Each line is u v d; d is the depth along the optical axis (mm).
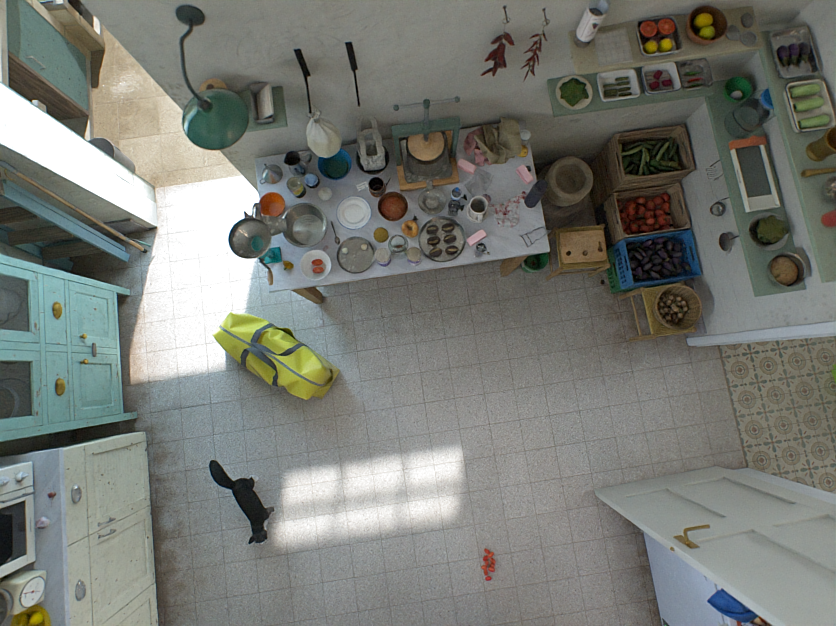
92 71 3584
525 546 3098
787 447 3183
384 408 3225
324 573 3078
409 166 2499
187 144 3499
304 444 3193
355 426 3209
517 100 2433
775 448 3182
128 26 1599
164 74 1855
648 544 3020
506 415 3217
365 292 3339
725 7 1956
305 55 1867
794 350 3275
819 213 1921
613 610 3042
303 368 2950
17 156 2262
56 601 2241
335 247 2502
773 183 2281
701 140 2841
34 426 2424
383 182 2452
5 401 2243
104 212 3029
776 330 2452
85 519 2477
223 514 3131
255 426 3211
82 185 2654
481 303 3327
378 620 3037
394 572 3077
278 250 2488
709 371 3255
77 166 2635
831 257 1896
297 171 2473
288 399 3235
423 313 3317
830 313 2135
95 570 2494
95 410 2823
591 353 3274
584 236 3033
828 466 3165
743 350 3275
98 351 2926
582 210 3420
